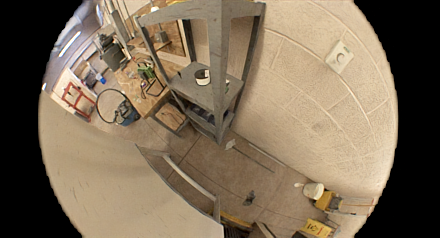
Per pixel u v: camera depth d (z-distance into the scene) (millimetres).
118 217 101
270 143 1096
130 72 904
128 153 487
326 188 921
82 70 1417
